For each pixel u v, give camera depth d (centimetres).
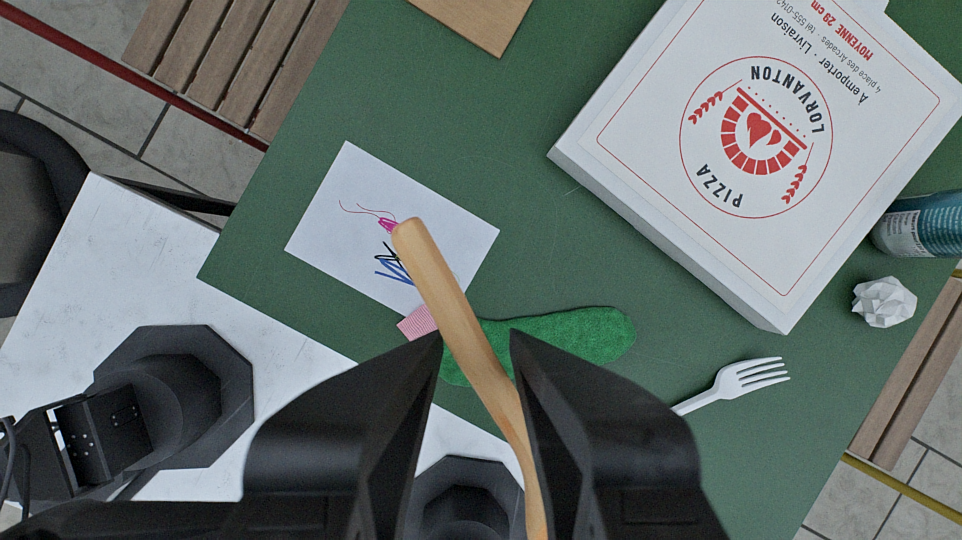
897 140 38.5
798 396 43.6
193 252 55.0
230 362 55.2
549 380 9.2
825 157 38.1
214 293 55.4
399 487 9.7
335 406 7.7
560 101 40.2
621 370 42.2
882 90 38.1
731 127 37.4
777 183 38.0
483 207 40.3
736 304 40.7
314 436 6.7
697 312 42.4
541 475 10.4
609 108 36.6
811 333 43.3
